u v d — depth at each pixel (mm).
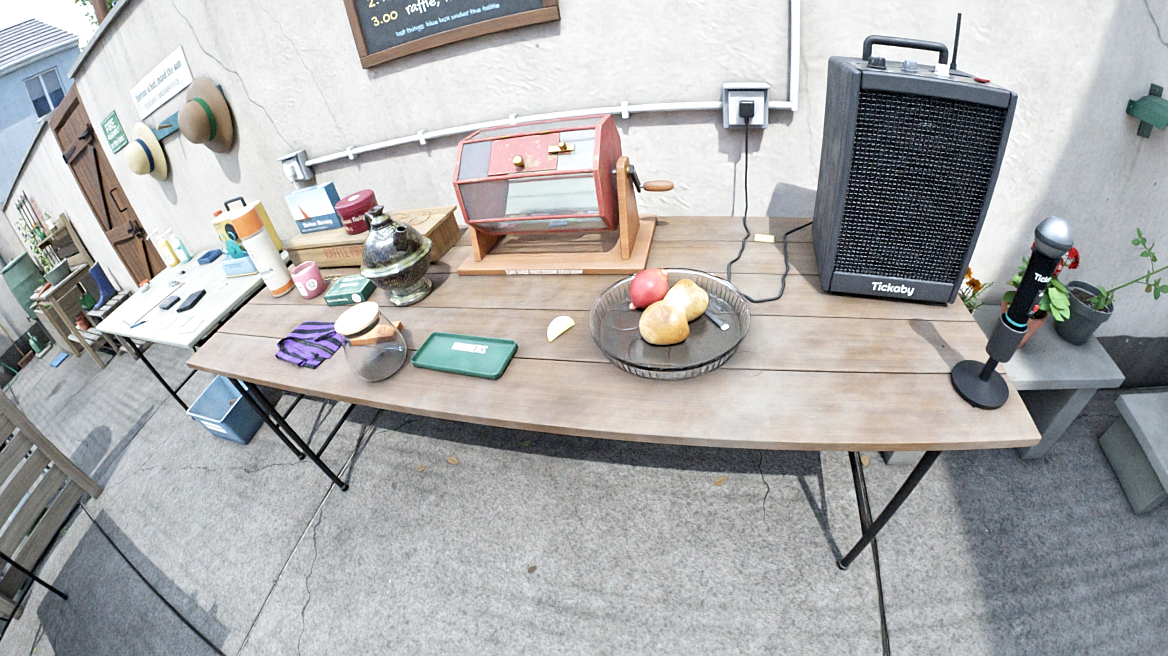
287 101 1135
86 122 1311
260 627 940
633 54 925
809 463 1271
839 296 766
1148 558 647
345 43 991
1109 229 828
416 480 1396
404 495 1348
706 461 1343
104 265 2224
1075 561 764
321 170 1298
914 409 539
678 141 1048
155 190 1530
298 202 1114
